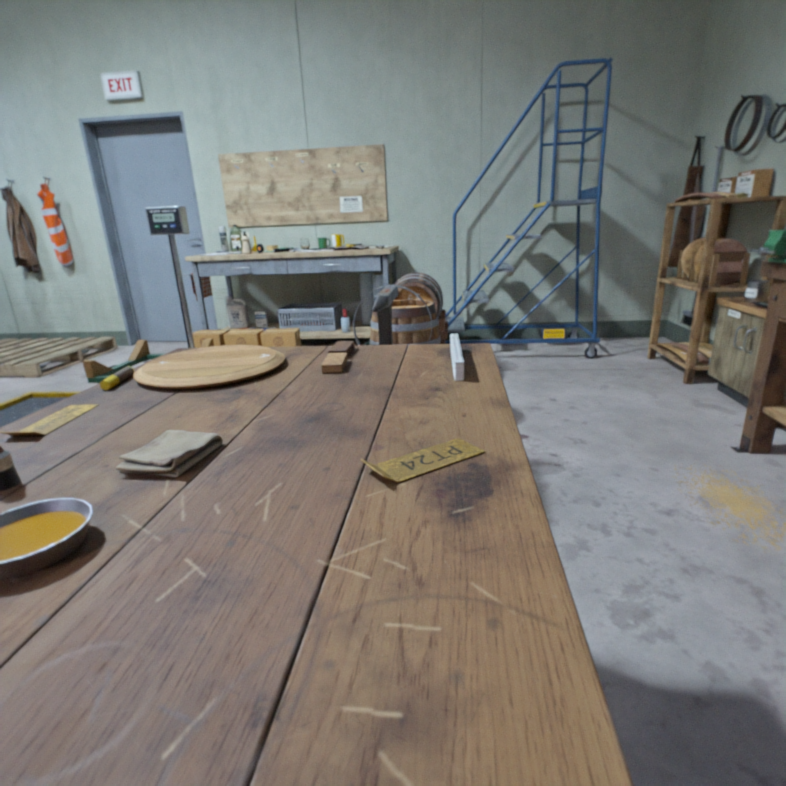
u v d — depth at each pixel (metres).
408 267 4.561
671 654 1.251
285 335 3.845
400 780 0.243
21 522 0.458
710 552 1.622
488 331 4.681
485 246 4.433
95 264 4.855
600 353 4.070
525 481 0.517
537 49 3.907
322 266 3.954
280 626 0.340
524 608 0.347
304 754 0.257
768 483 2.019
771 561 1.568
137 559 0.417
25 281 4.987
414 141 4.212
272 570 0.397
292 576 0.389
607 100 3.338
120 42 4.189
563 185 4.207
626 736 1.058
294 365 1.002
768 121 2.973
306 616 0.349
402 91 4.098
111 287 4.916
